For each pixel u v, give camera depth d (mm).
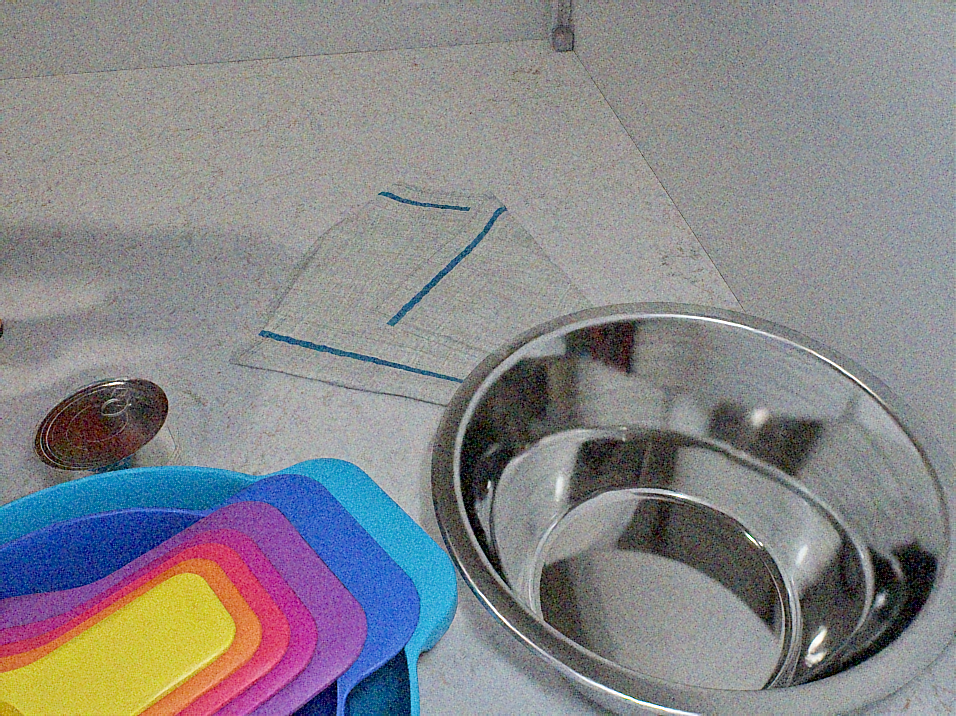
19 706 272
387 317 690
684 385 503
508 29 1208
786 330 470
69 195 872
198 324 691
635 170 894
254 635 296
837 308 543
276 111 1034
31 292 732
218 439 585
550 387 483
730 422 501
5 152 958
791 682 409
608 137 959
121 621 297
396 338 668
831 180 533
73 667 283
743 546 505
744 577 487
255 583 317
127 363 653
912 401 472
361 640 304
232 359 644
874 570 403
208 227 815
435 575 334
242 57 1174
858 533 428
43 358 659
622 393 507
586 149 936
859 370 442
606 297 712
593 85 1083
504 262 747
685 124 779
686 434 517
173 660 285
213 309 708
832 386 449
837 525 446
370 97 1064
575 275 739
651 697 302
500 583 342
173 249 784
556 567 495
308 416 602
